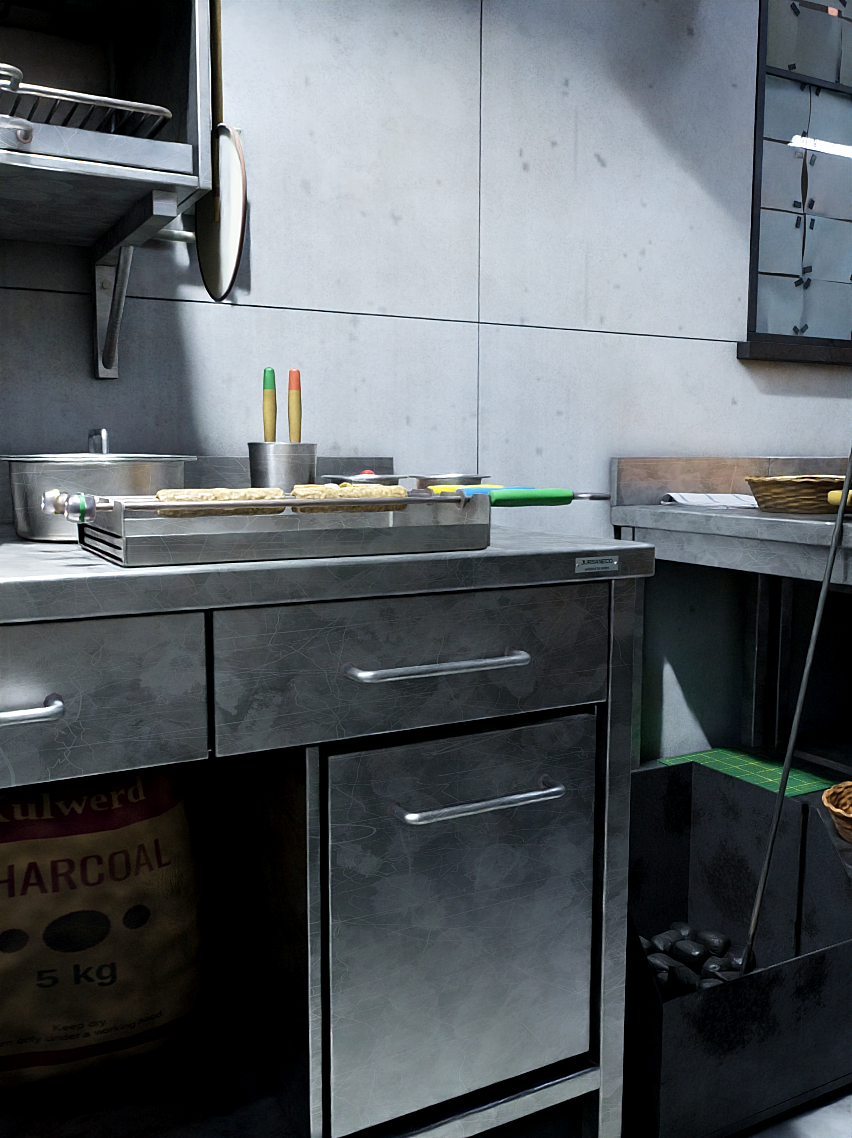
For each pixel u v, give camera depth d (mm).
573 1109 1480
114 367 1559
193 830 1476
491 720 1454
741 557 1792
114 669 931
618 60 1990
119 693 935
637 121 2027
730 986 1366
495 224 1894
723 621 2276
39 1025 1190
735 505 1979
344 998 1098
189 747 972
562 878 1227
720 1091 1377
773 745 2311
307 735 1030
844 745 2289
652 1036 1331
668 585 2187
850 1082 1512
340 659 1040
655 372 2112
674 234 2100
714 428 2206
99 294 1538
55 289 1538
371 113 1754
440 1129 1162
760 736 2278
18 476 1198
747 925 1737
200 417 1663
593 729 1227
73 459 1152
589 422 2043
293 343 1727
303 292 1727
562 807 1216
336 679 1040
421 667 1037
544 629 1160
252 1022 1270
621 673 1222
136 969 1222
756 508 1987
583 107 1962
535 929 1215
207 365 1660
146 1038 1240
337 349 1767
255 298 1688
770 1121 1455
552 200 1949
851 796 1828
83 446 1579
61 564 969
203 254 1340
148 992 1233
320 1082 1105
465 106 1840
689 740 2262
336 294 1756
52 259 1531
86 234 1461
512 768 1175
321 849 1594
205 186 1207
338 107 1724
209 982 1441
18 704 893
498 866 1180
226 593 958
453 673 1057
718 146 2134
